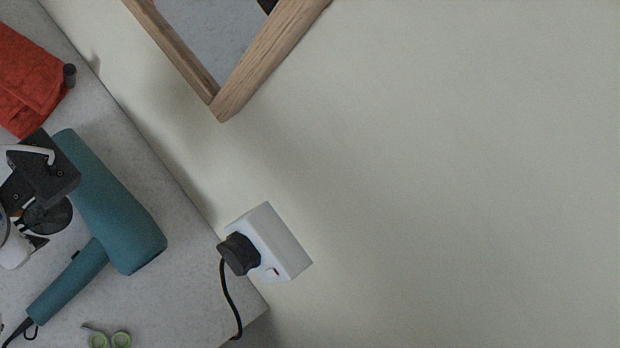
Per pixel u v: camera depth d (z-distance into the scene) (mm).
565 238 254
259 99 462
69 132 763
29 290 773
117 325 763
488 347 364
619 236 222
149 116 740
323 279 558
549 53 209
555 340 297
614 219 221
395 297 448
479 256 324
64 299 731
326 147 415
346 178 415
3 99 802
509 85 238
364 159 380
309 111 407
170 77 601
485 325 355
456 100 273
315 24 341
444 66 268
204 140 624
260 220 565
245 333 978
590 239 239
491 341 357
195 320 763
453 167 304
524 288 301
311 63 370
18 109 799
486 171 281
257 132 501
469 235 323
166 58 579
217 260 779
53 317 766
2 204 533
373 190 391
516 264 297
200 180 715
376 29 296
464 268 344
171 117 671
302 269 555
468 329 376
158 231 718
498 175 275
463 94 267
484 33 234
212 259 780
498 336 347
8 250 553
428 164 322
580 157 222
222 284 718
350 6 304
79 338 760
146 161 809
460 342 394
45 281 776
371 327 520
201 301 768
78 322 764
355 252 467
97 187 726
